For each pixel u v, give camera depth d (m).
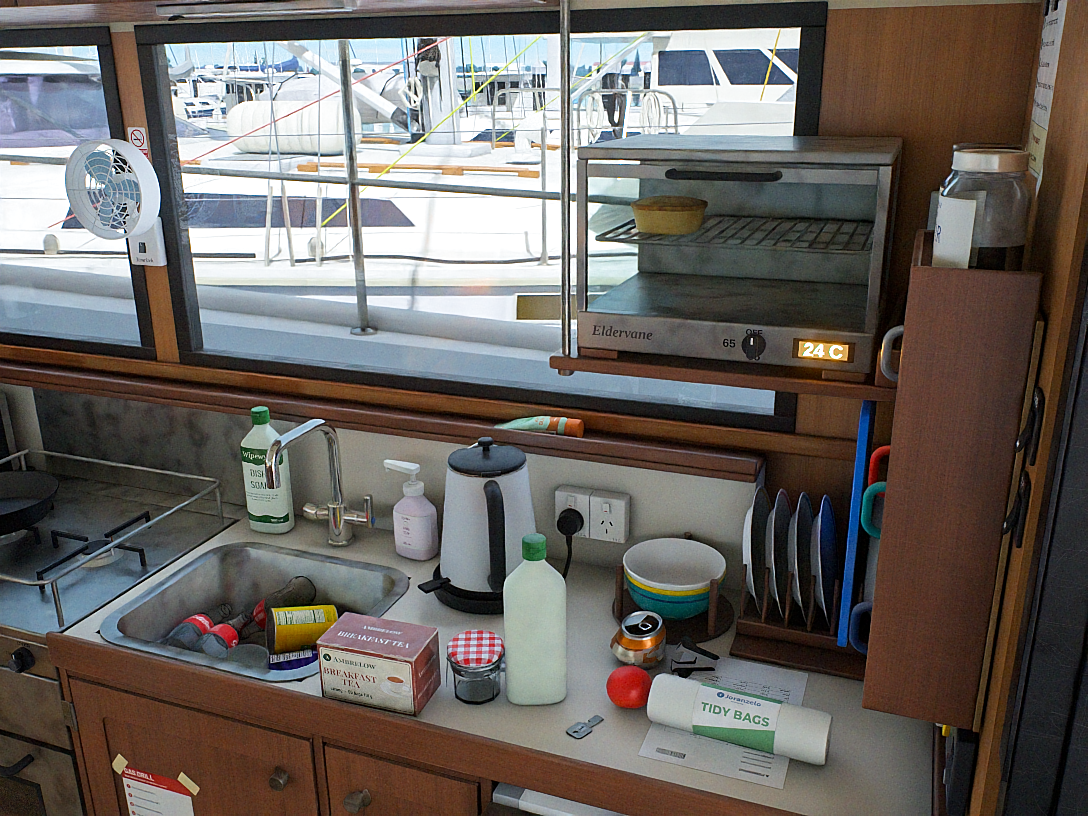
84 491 1.898
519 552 1.450
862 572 1.522
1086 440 0.719
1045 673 0.783
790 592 1.335
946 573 0.907
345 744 1.244
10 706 1.485
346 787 1.265
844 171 1.060
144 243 1.801
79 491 1.902
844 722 1.199
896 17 1.272
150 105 1.730
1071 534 0.743
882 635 0.949
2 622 1.439
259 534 1.710
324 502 1.754
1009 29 1.231
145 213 1.701
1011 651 0.836
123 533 1.718
